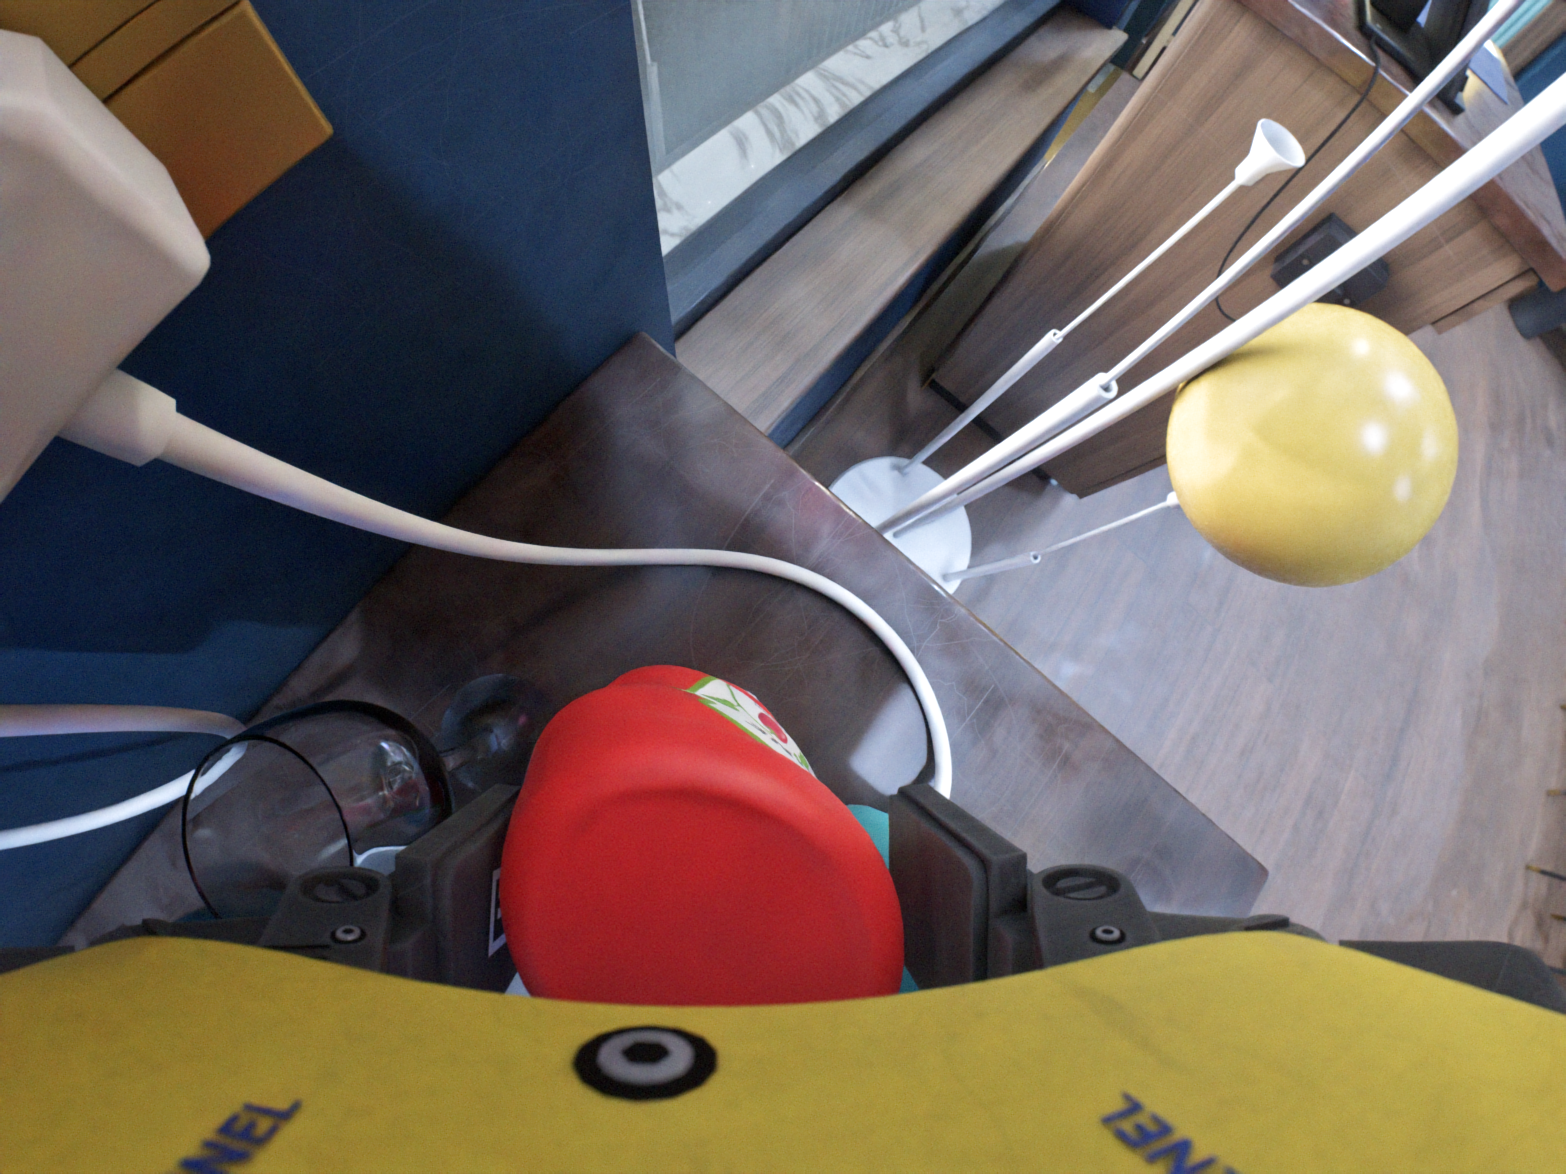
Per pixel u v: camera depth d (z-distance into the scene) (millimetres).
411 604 216
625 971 58
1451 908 730
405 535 113
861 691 209
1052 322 822
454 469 219
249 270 98
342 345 133
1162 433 793
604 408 249
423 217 129
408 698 202
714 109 403
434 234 135
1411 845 818
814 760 200
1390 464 239
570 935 59
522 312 189
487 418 215
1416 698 961
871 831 146
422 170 119
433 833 63
